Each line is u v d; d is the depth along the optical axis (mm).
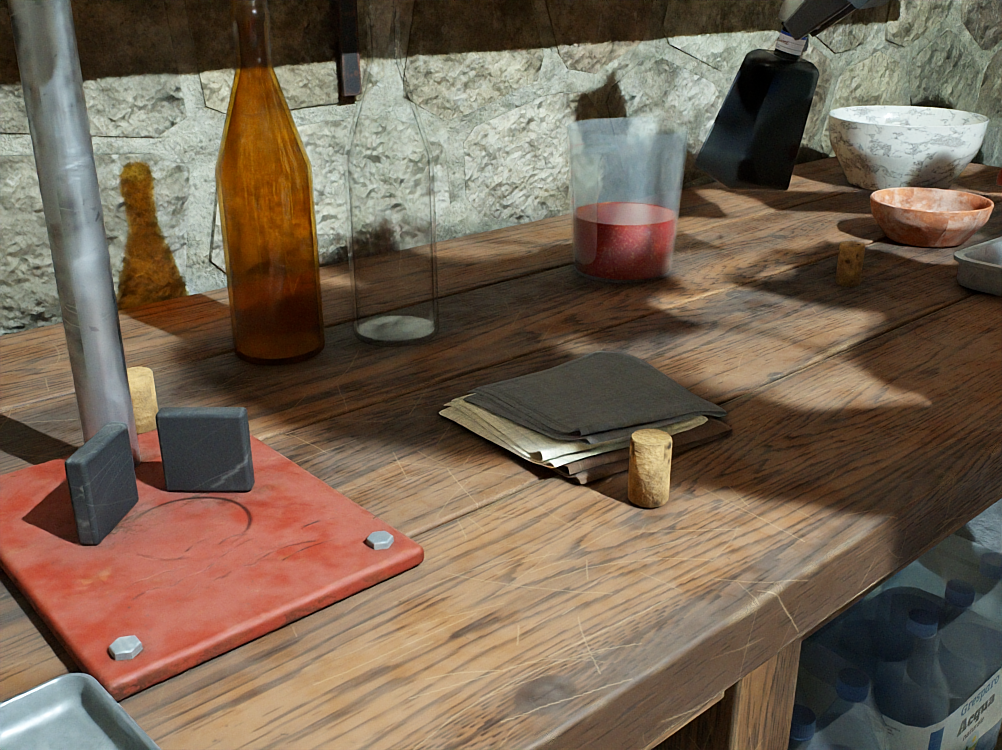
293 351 836
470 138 1168
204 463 577
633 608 500
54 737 413
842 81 1635
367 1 1029
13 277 876
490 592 514
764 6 1451
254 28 958
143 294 958
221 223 989
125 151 913
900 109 1509
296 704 436
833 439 677
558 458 627
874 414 714
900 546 603
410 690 444
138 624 468
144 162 923
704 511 589
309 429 695
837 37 1591
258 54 967
